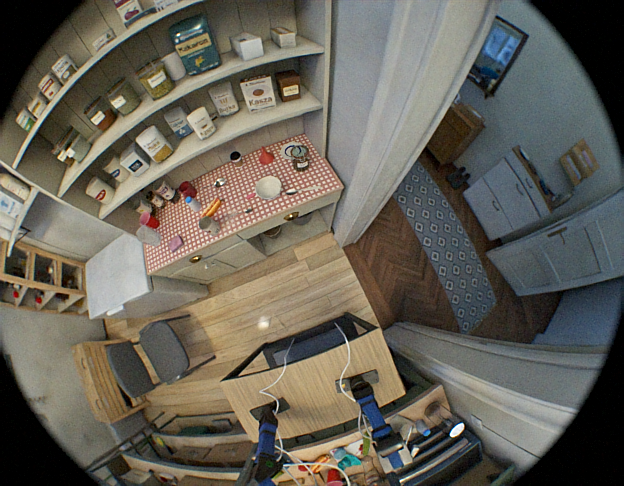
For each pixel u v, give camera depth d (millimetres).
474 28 139
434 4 123
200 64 411
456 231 1790
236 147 1053
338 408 643
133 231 895
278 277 1744
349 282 1701
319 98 732
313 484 466
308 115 957
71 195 448
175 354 1115
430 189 1966
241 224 990
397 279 1682
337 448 570
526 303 1405
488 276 1601
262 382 699
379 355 718
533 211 992
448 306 1554
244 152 1120
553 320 1147
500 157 1320
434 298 1595
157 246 975
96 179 536
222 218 1008
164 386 1367
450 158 1811
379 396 649
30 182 204
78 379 723
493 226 1569
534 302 1386
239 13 373
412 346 969
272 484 221
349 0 270
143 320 1617
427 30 184
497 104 1029
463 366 511
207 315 1645
